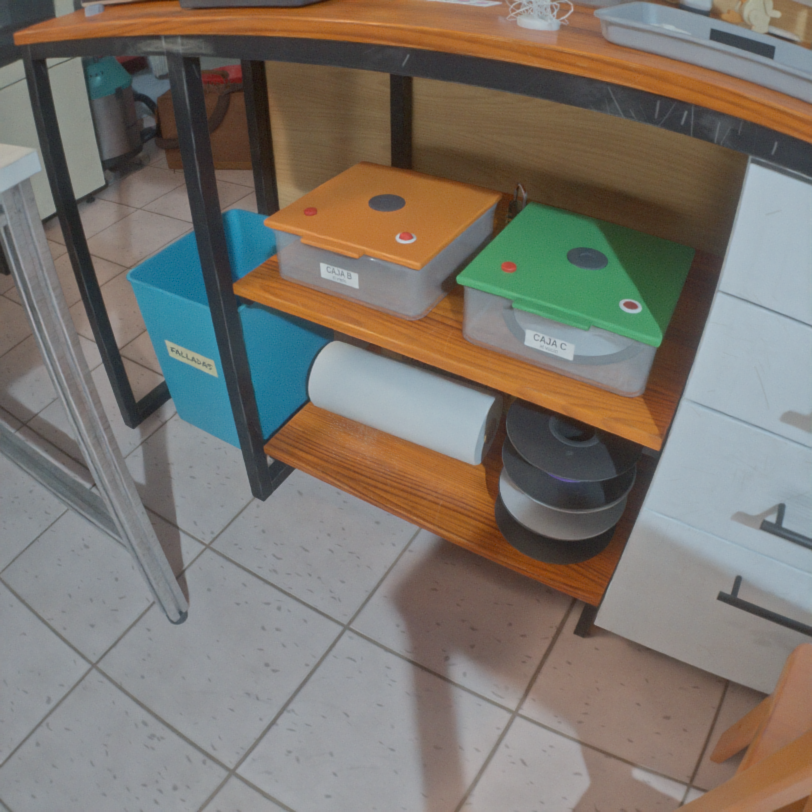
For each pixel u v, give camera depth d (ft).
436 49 1.785
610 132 3.379
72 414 2.418
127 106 7.445
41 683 3.097
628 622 2.957
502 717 3.032
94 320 3.928
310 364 4.431
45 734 2.874
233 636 3.386
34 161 1.774
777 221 1.599
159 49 2.340
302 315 2.962
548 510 3.174
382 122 4.124
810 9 2.327
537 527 3.101
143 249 6.488
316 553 3.791
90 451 2.501
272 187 4.967
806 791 1.043
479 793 2.742
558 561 3.200
